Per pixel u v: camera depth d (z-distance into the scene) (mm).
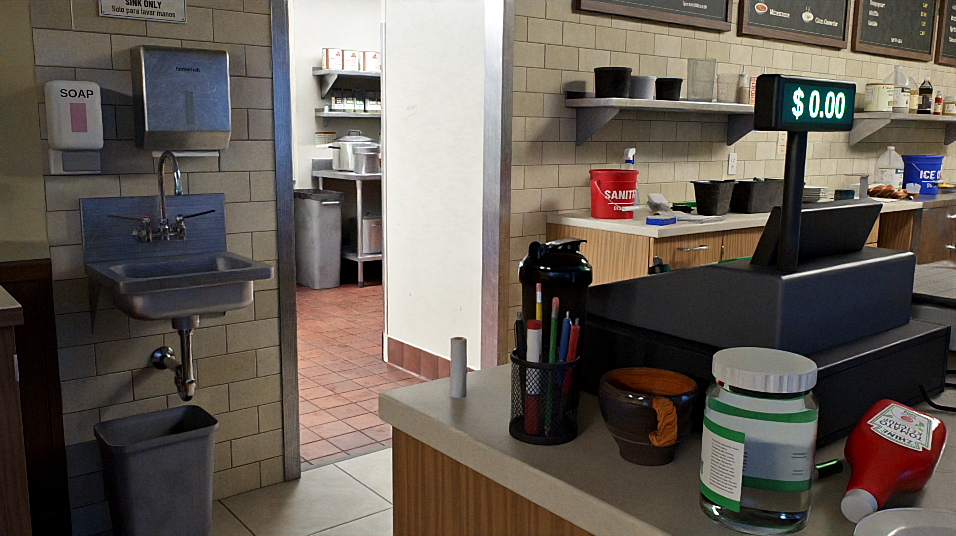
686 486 816
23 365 2295
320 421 3478
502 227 3351
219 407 2686
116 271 2309
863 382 958
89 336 2398
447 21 3666
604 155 3686
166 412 2517
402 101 4017
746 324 930
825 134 4880
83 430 2425
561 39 3420
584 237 3336
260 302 2726
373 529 2542
